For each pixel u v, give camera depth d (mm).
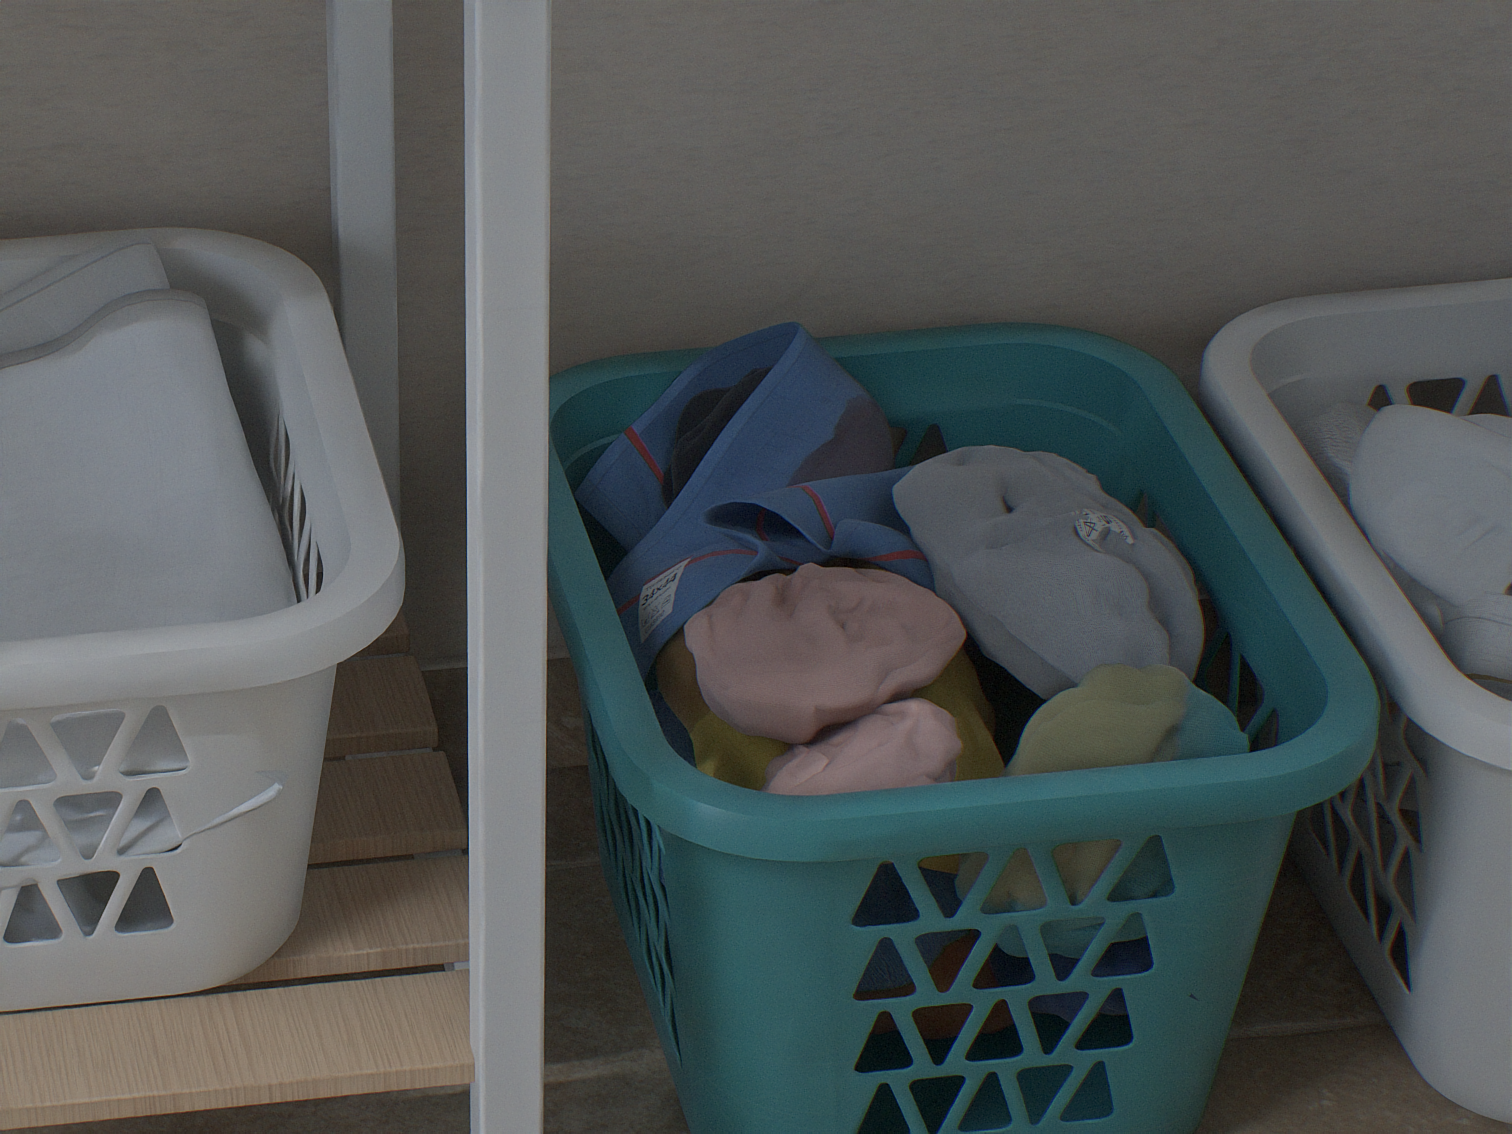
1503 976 2030
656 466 2209
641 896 2126
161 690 1798
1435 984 2073
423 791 2100
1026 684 2026
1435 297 2254
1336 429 2184
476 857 1840
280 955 1987
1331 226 2267
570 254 2218
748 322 2255
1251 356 2217
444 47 2141
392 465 2215
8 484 2085
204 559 1975
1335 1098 2122
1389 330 2255
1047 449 2252
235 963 1953
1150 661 1991
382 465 2214
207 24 2118
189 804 1877
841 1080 1998
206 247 2111
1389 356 2263
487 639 1767
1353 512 2070
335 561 1905
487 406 1703
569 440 2205
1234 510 2071
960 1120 2027
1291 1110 2115
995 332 2235
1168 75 2202
